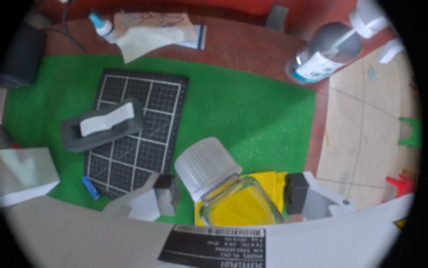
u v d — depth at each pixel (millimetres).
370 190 1057
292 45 313
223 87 321
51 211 58
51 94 346
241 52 319
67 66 343
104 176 330
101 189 330
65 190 340
